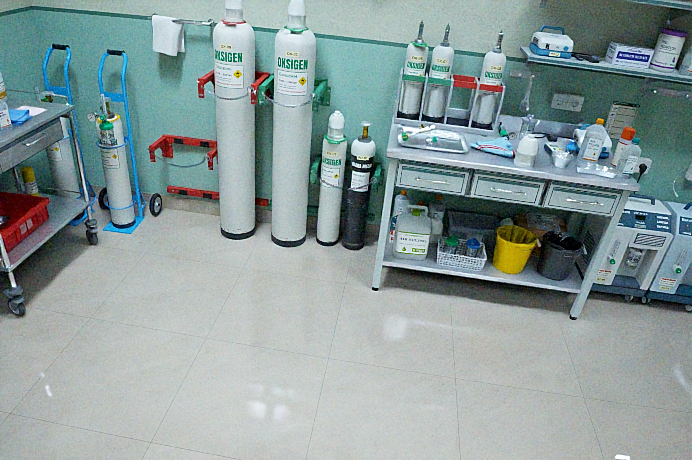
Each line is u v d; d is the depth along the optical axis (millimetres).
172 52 2821
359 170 2937
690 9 2232
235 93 2727
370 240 3339
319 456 1950
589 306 2921
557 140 2752
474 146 2535
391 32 2706
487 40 2660
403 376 2343
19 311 2415
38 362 2215
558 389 2348
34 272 2751
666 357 2594
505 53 2680
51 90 2944
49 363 2217
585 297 2714
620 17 2514
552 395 2313
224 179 3007
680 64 2582
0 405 2003
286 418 2088
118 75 3033
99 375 2188
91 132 3254
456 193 2491
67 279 2726
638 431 2168
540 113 2814
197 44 2877
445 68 2611
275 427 2046
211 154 2989
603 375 2448
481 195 2478
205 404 2111
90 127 3237
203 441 1960
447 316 2740
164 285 2758
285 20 2747
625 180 2376
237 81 2696
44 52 3019
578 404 2278
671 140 2784
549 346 2599
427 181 2433
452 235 2798
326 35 2759
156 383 2181
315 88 2916
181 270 2887
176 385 2182
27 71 2932
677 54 2408
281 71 2638
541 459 2014
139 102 3104
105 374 2196
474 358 2481
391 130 2676
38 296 2587
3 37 2705
